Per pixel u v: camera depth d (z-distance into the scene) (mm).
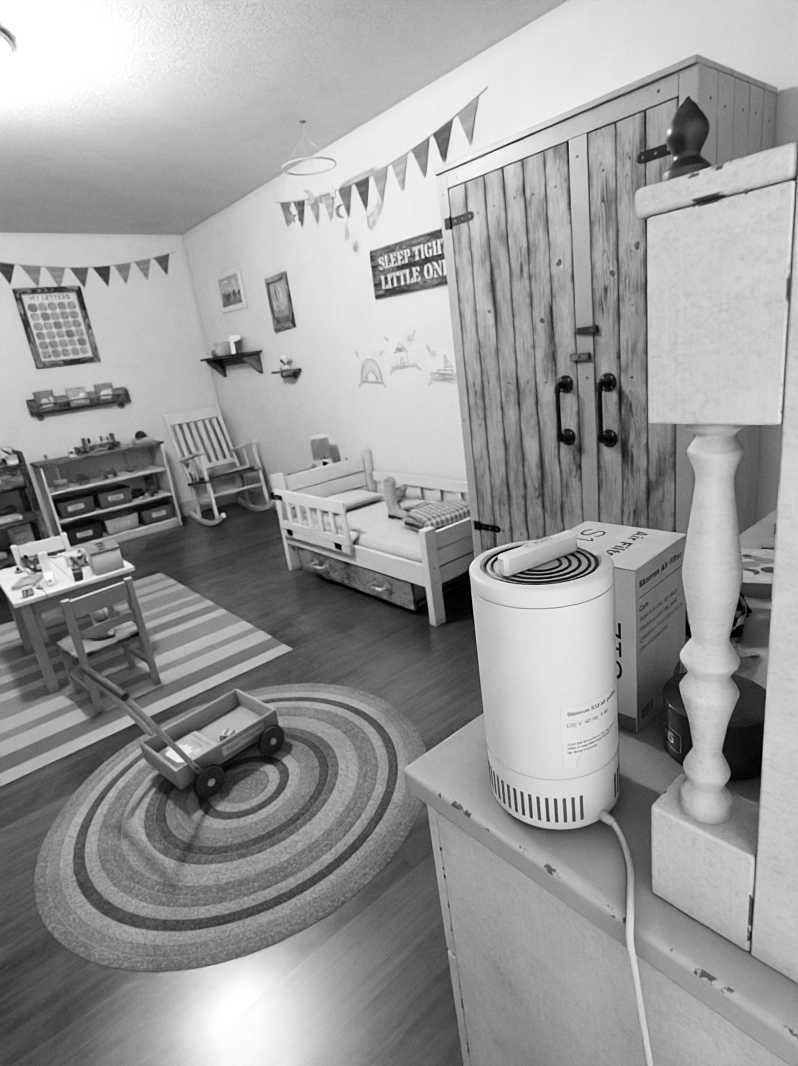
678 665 712
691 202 311
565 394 2266
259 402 5384
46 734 2480
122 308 5354
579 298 2110
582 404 2223
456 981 730
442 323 3441
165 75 2593
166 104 2870
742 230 297
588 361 2154
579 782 517
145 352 5532
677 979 429
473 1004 709
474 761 646
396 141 3310
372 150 3465
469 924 661
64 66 2413
